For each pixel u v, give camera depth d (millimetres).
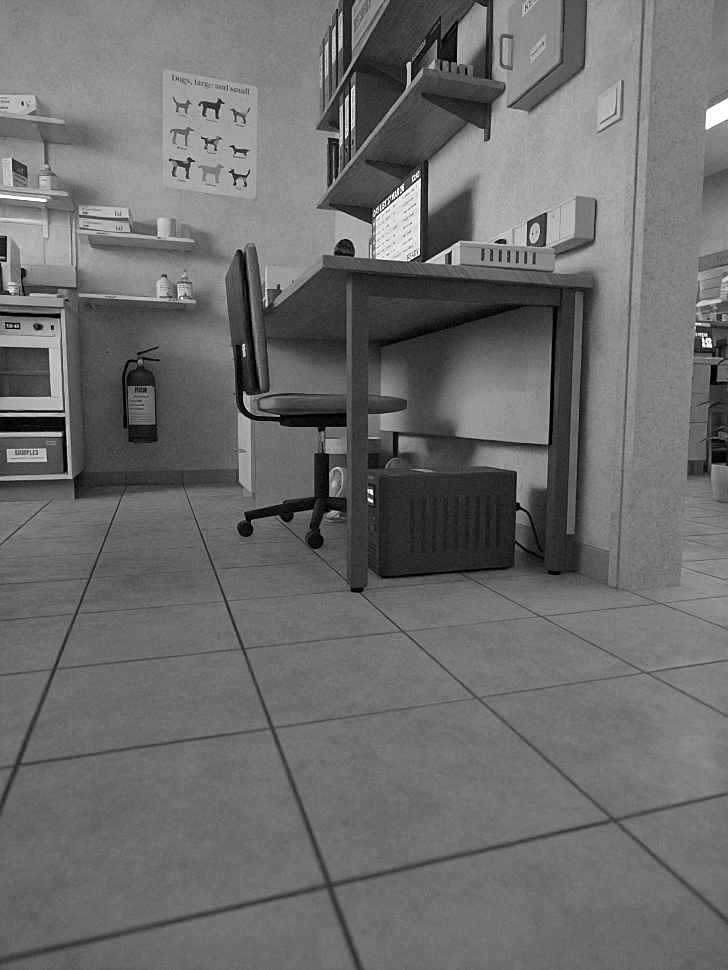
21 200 3202
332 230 3804
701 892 564
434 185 2467
